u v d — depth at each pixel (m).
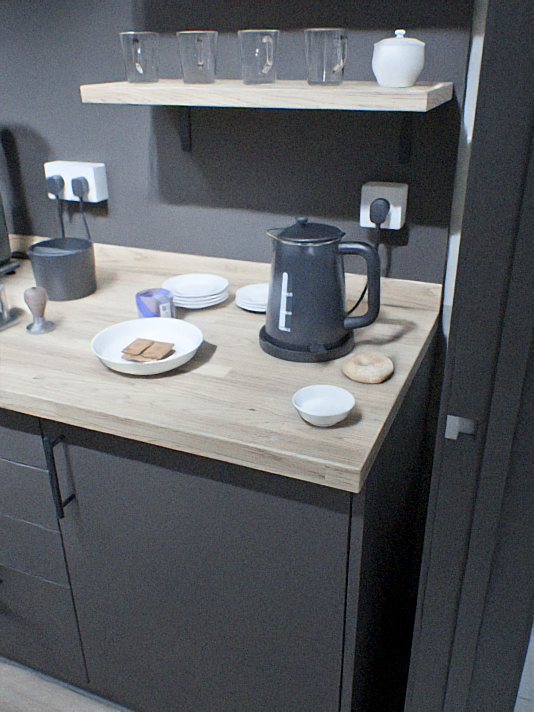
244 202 1.473
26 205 1.723
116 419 1.027
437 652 0.899
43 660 1.490
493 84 0.596
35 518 1.283
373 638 1.261
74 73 1.511
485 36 0.589
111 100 1.221
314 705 1.180
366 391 1.081
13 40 1.538
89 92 1.233
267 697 1.224
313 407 1.021
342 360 1.187
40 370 1.165
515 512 0.764
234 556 1.105
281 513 1.024
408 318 1.362
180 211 1.548
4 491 1.287
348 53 1.261
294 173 1.400
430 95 1.023
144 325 1.267
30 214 1.730
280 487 1.004
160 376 1.139
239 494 1.043
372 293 1.151
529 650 1.703
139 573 1.225
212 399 1.063
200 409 1.035
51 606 1.387
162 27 1.385
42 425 1.163
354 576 1.018
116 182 1.585
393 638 1.582
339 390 1.022
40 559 1.333
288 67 1.316
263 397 1.067
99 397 1.074
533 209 0.614
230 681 1.249
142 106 1.477
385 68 1.080
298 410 0.972
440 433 0.768
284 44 1.301
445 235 1.328
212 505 1.077
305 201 1.416
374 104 1.041
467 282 0.678
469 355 0.709
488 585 0.821
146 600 1.250
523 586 0.801
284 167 1.404
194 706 1.329
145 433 1.014
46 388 1.104
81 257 1.448
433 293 1.379
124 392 1.088
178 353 1.203
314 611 1.083
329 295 1.152
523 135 0.603
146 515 1.151
